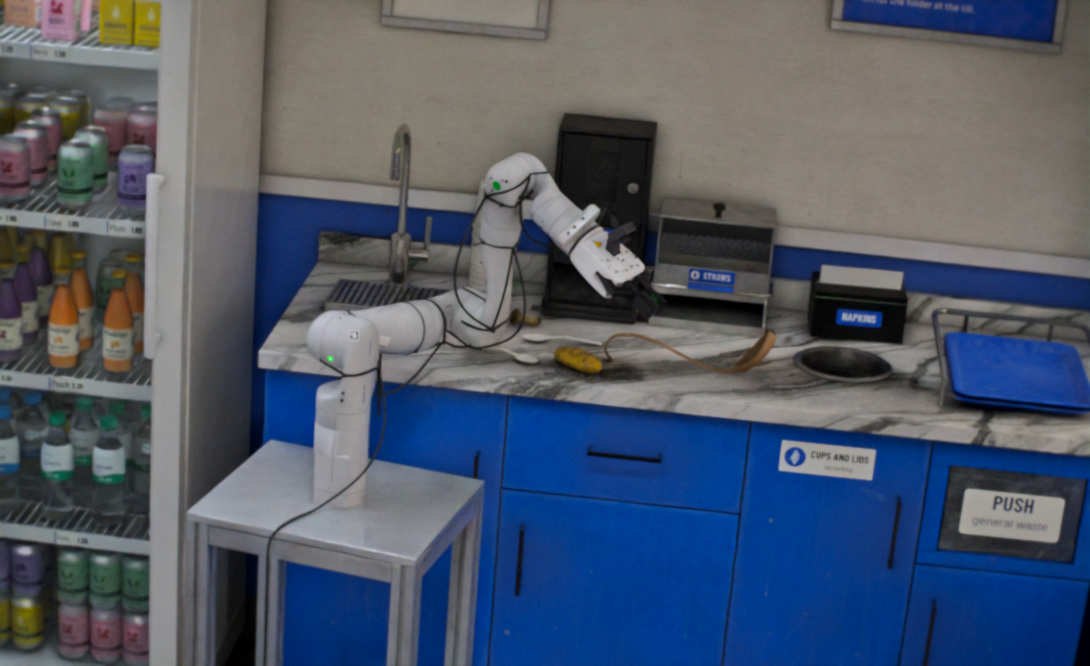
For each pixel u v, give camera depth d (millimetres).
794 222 4633
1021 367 4411
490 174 4038
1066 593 4240
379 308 3998
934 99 4517
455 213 4702
